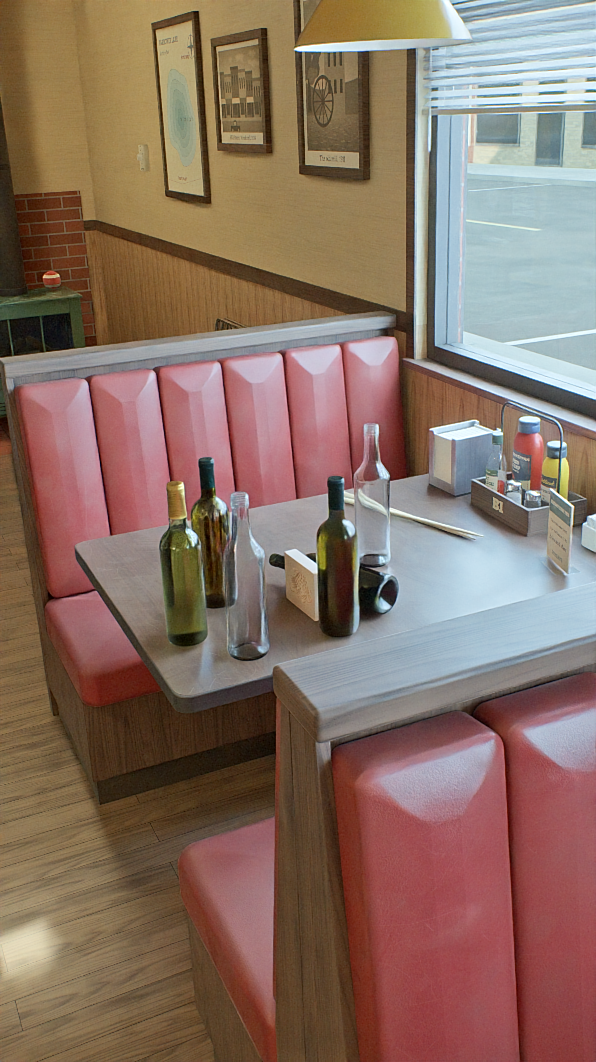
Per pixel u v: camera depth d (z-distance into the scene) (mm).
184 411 2785
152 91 4731
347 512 2447
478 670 1123
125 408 2716
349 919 1131
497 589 2030
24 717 3058
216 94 3975
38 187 5919
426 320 2990
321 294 3499
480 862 1110
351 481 3053
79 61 5778
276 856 1334
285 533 2340
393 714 1090
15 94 5712
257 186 3839
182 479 2827
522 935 1176
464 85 2565
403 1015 1115
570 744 1134
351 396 2995
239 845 1805
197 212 4487
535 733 1121
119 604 2031
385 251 3064
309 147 3363
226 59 3849
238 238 4109
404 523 2369
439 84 2666
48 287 5785
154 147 4857
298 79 3318
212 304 4534
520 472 2410
